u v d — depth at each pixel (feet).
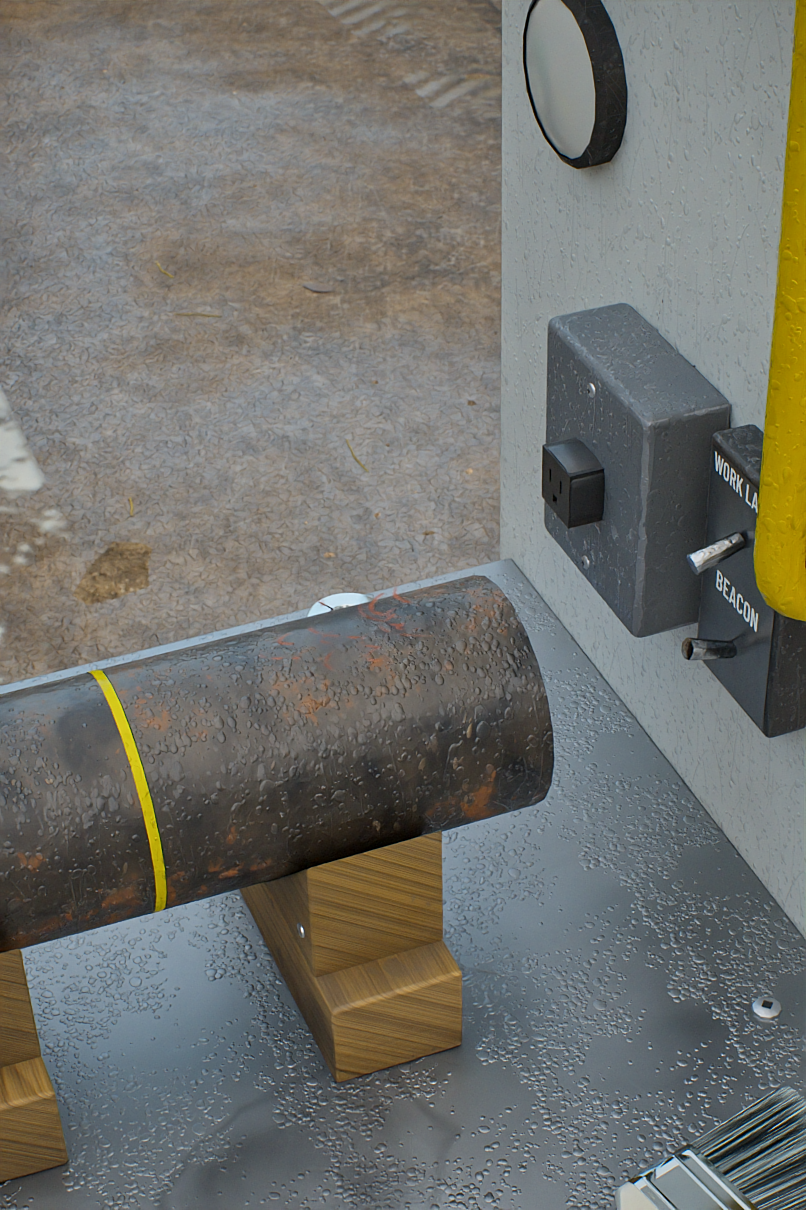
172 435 10.176
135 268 11.570
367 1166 3.402
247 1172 3.396
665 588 3.742
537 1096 3.512
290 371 10.630
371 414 10.283
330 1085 3.543
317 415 10.288
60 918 3.290
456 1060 3.582
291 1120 3.483
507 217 4.305
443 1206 3.333
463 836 4.030
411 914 3.498
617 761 4.191
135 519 9.613
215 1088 3.542
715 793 4.023
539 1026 3.639
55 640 8.907
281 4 14.771
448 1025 3.561
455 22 14.405
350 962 3.508
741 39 3.233
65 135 13.047
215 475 9.886
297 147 12.786
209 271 11.515
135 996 3.715
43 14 14.789
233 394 10.466
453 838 4.026
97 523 9.595
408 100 13.323
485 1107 3.496
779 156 3.219
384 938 3.506
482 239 11.740
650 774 4.157
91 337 10.967
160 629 8.951
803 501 3.054
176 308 11.189
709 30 3.321
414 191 12.250
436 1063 3.577
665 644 4.080
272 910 3.677
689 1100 3.494
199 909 3.888
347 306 11.155
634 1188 3.276
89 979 3.750
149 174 12.539
